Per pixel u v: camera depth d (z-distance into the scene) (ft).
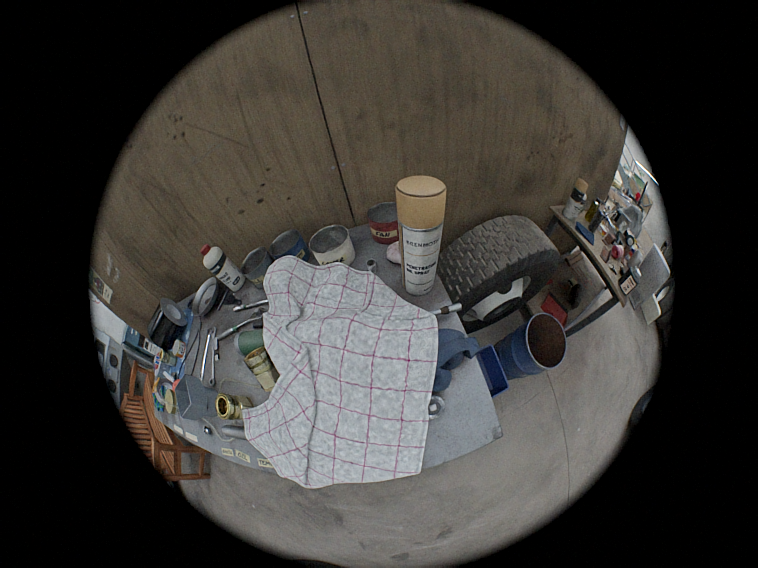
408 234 0.768
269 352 0.831
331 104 0.792
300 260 1.331
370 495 1.800
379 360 0.781
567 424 1.638
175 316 1.218
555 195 1.838
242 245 1.488
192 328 1.269
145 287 1.087
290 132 0.874
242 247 1.506
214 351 1.090
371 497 1.765
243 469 1.865
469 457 2.063
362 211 1.631
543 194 1.807
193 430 0.596
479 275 1.707
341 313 1.015
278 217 1.413
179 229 0.980
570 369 2.399
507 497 1.090
